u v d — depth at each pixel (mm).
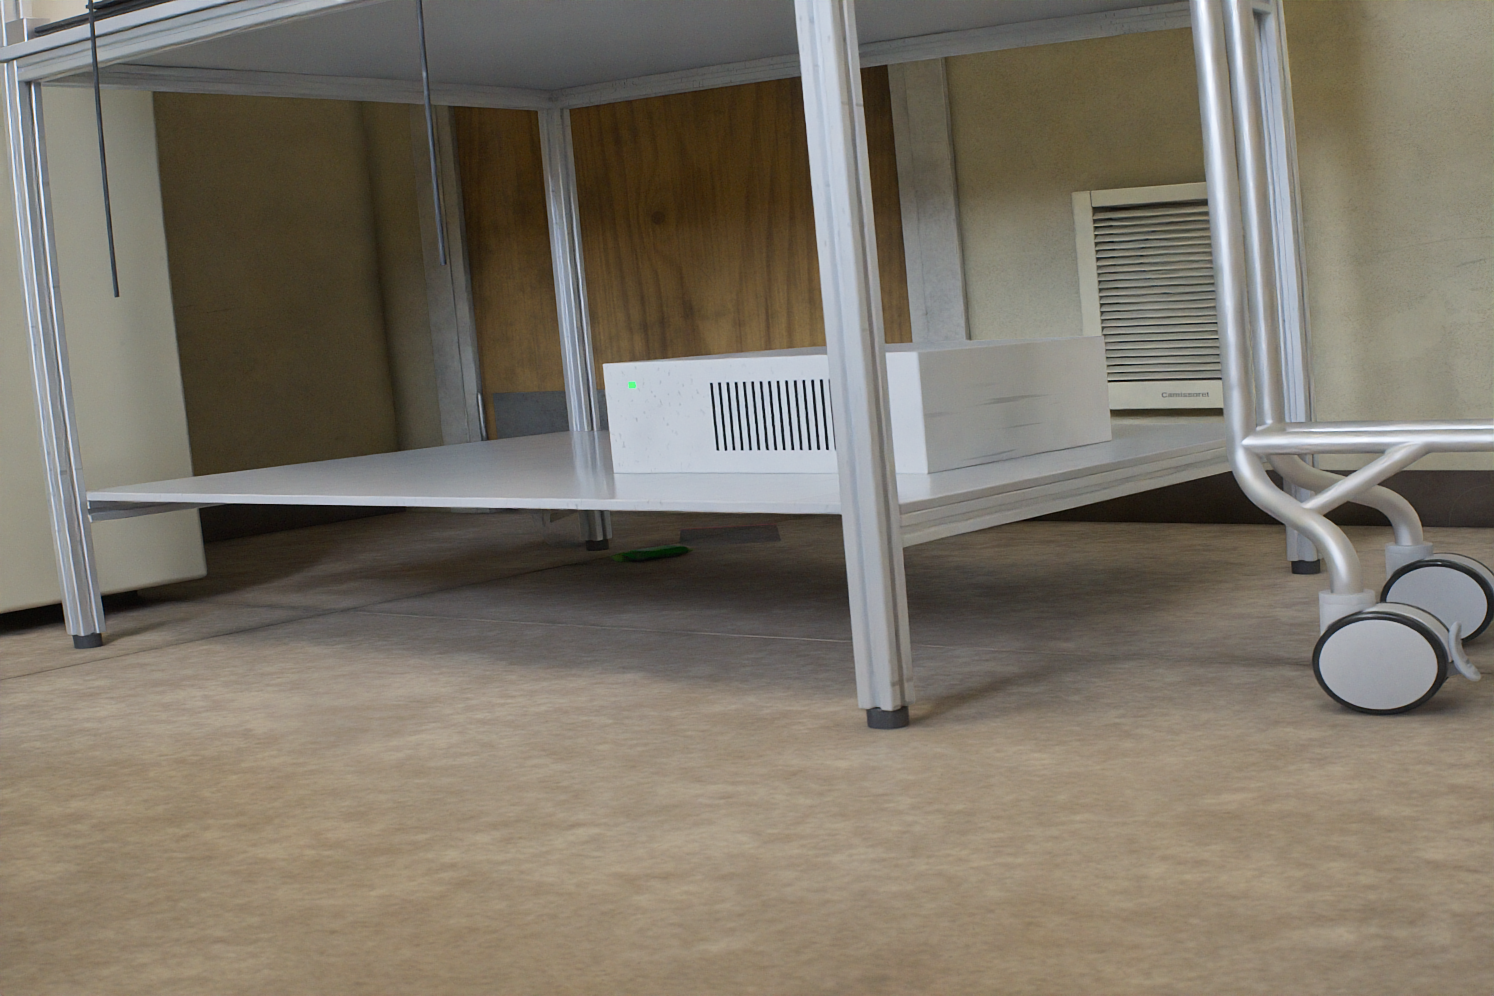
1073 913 1070
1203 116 1601
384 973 1026
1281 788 1312
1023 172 2909
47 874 1248
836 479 1827
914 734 1554
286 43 2183
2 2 2099
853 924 1075
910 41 2464
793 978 990
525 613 2329
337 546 3190
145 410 2498
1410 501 2668
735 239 3220
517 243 3482
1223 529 2764
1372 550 2457
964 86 2937
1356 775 1332
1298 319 2236
